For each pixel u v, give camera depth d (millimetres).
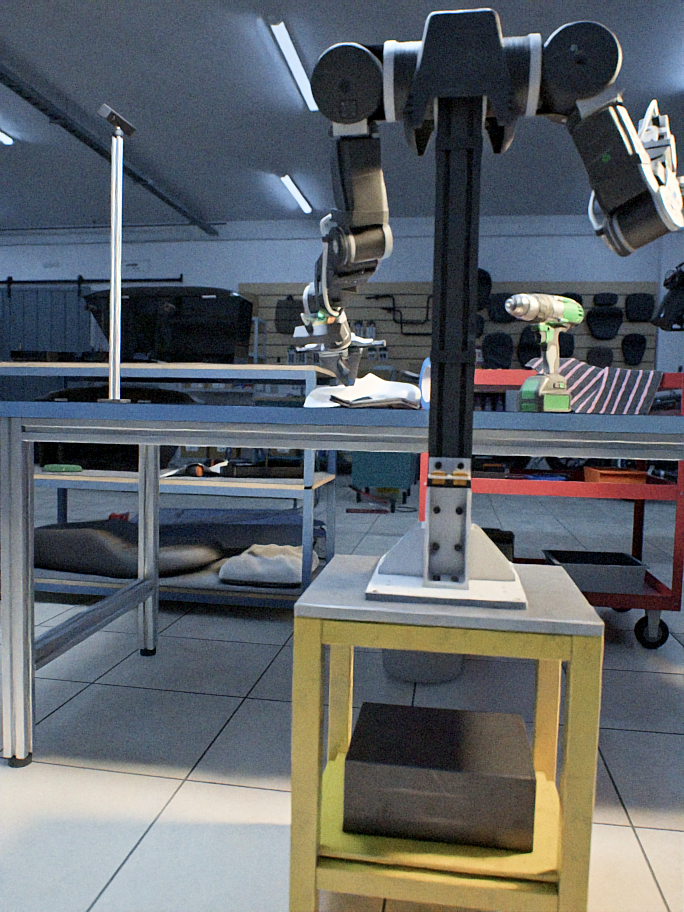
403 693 1810
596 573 2310
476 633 844
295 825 890
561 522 4837
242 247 8766
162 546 2633
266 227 8672
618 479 2259
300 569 2488
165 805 1268
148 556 2018
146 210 8259
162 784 1338
